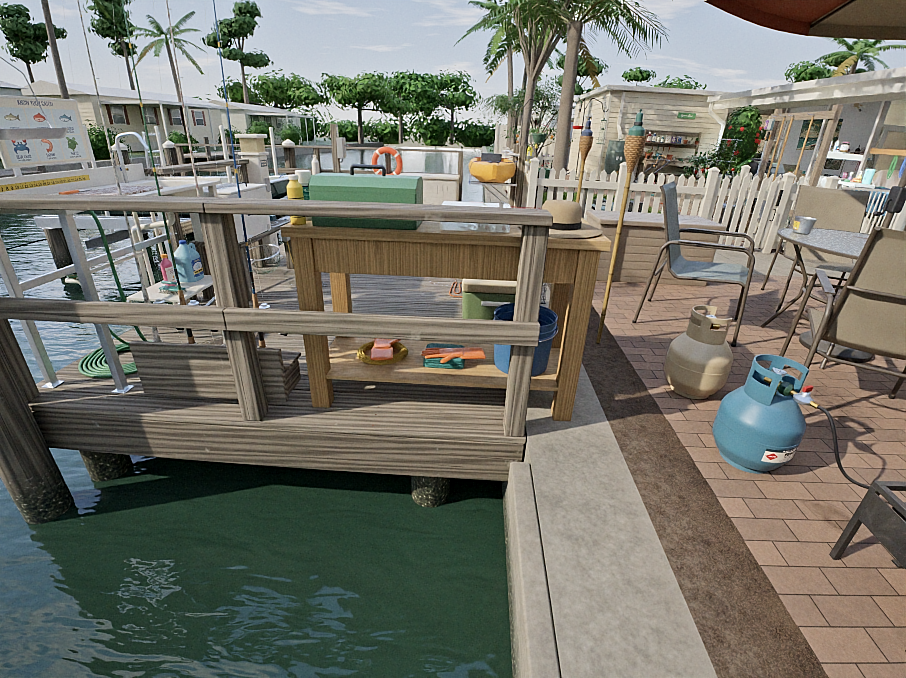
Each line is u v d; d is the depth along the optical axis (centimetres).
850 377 250.9
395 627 167.9
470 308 267.9
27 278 532.7
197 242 310.4
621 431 197.1
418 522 215.5
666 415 209.8
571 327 182.3
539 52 789.2
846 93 660.8
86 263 185.8
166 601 172.1
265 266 414.6
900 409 220.1
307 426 193.8
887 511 118.7
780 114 582.8
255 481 236.0
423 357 218.1
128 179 266.5
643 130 225.4
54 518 205.1
